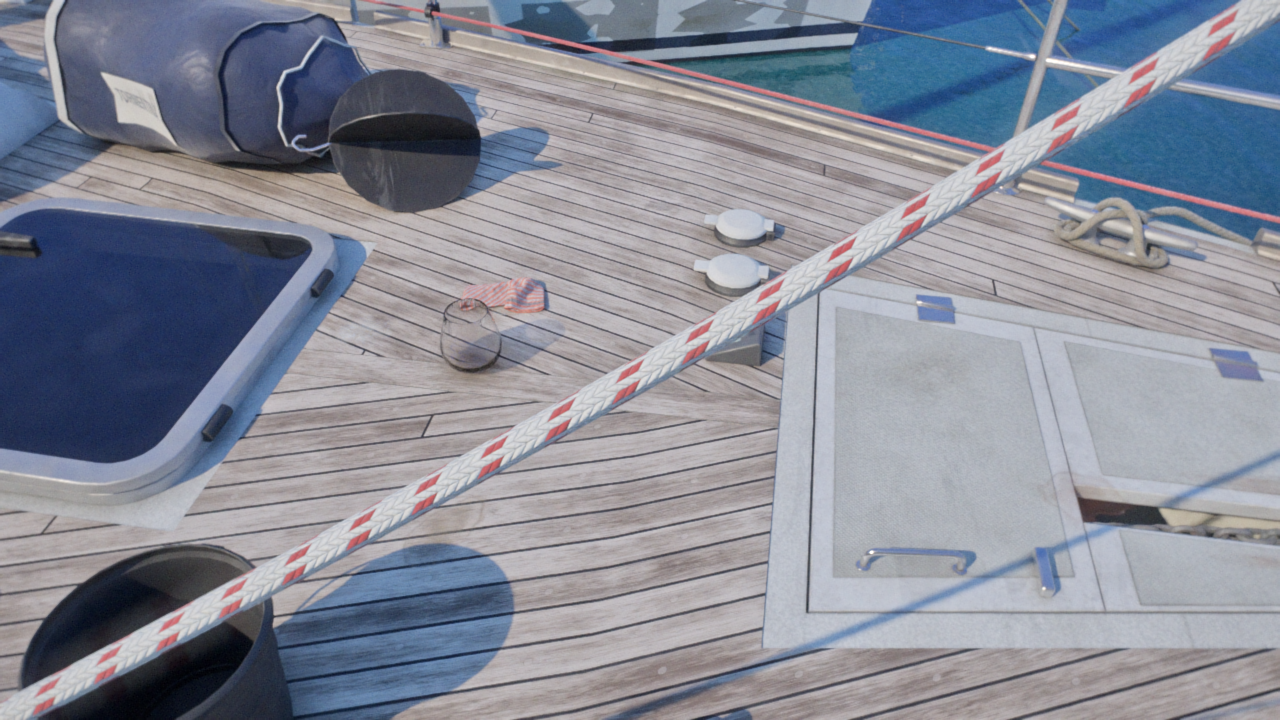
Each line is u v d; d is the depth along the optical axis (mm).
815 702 1030
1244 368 1462
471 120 1896
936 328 1548
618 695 1038
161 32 1845
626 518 1236
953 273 1670
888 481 1285
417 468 1309
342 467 1311
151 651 370
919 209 333
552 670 1063
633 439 1350
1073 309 1585
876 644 1088
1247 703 1026
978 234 1770
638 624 1109
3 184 1946
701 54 6300
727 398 1417
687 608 1126
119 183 1945
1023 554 1187
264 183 1941
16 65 2435
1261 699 1029
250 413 1402
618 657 1075
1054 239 1755
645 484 1282
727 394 1427
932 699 1032
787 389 1435
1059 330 1544
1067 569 1168
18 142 2078
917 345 1514
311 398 1424
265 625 882
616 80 2325
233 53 1762
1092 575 1162
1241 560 1177
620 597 1139
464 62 2430
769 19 6208
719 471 1300
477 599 1138
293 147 1888
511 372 1467
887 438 1350
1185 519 1695
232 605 365
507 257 1720
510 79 2344
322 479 1294
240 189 1922
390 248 1746
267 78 1782
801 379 1453
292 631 1105
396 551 1196
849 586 1152
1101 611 1124
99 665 371
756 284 1631
